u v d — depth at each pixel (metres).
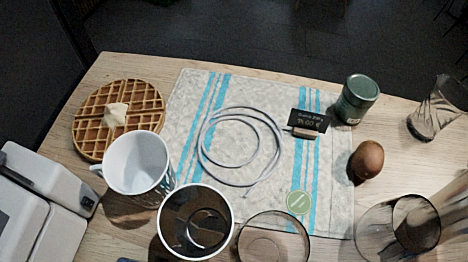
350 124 0.414
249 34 2.018
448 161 0.383
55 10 0.434
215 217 0.328
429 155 0.390
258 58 1.853
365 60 1.899
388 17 2.335
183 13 2.196
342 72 1.804
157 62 0.499
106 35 2.029
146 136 0.302
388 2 2.545
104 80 0.471
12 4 0.319
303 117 0.381
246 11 2.222
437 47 2.110
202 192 0.270
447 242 0.245
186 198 0.278
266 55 1.875
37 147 0.452
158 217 0.234
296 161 0.378
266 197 0.346
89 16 2.229
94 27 2.112
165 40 1.967
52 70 0.461
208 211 0.332
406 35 2.169
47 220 0.233
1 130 0.353
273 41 1.974
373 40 2.066
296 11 2.256
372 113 0.438
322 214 0.333
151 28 2.067
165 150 0.291
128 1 2.363
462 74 1.906
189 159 0.376
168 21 2.124
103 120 0.387
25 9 0.350
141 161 0.342
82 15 2.071
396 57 1.952
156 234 0.317
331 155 0.384
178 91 0.450
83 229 0.299
